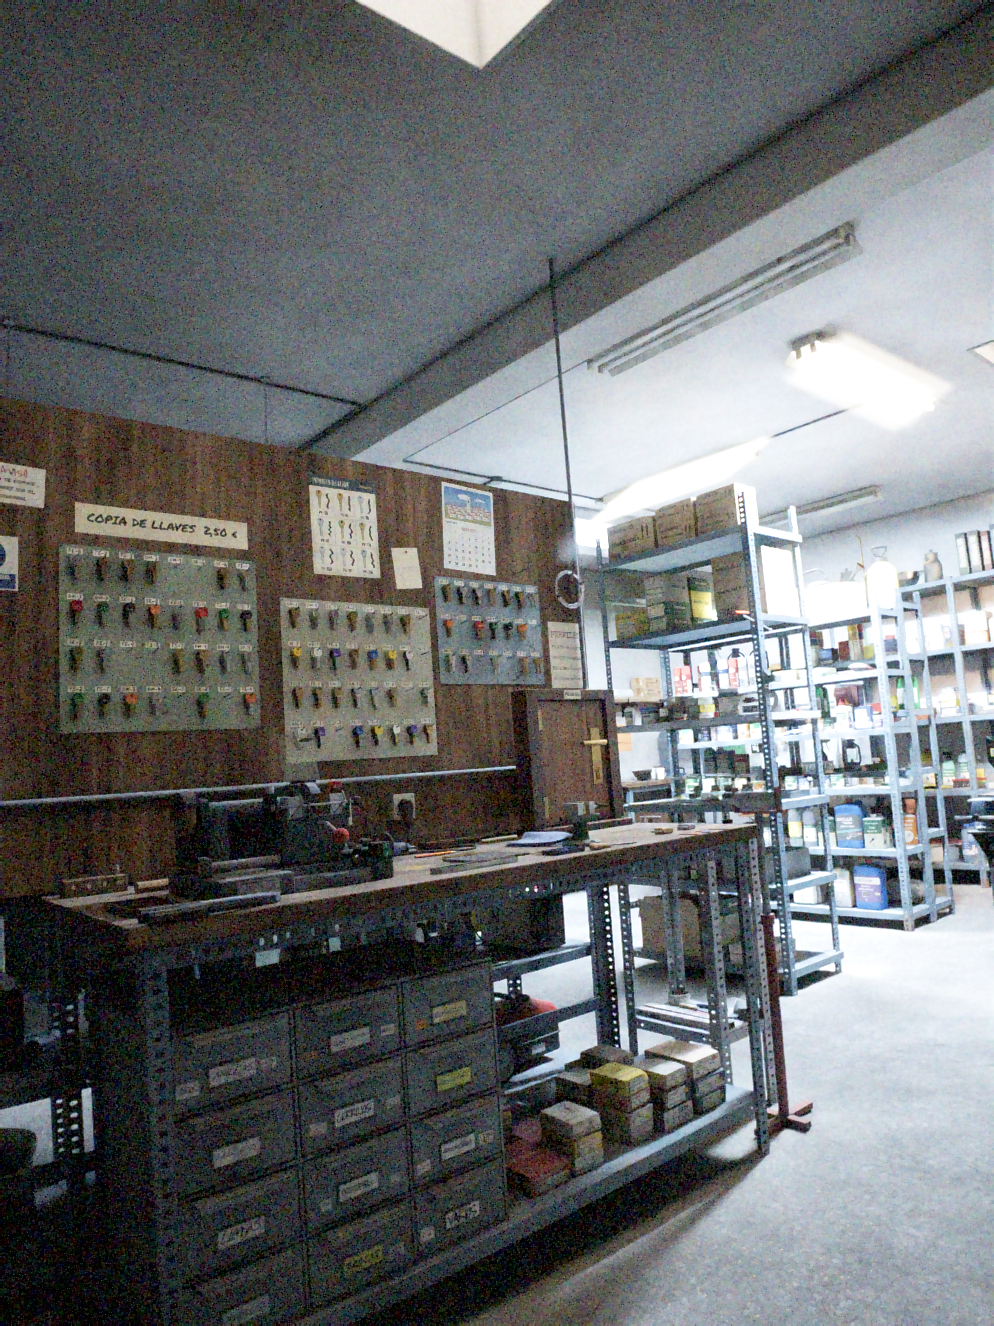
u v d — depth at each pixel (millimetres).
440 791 2530
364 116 2356
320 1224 1546
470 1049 1804
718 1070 2343
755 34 2146
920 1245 1844
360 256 3027
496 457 5172
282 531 2315
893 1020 3384
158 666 2058
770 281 3233
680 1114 2222
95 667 1965
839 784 5273
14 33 1972
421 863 2055
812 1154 2325
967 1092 2632
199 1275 1400
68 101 2202
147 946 1376
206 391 4004
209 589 2163
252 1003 1594
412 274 3166
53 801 1857
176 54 2086
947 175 2751
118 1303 1564
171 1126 1387
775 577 4251
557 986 4310
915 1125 2441
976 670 6590
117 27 1988
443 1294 1810
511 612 2795
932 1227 1910
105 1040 1655
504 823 2666
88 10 1932
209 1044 1440
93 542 1998
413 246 2991
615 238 3022
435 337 3656
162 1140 1375
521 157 2570
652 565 4894
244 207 2708
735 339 3846
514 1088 2669
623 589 8745
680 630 4360
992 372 4347
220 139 2398
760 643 4007
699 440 5104
